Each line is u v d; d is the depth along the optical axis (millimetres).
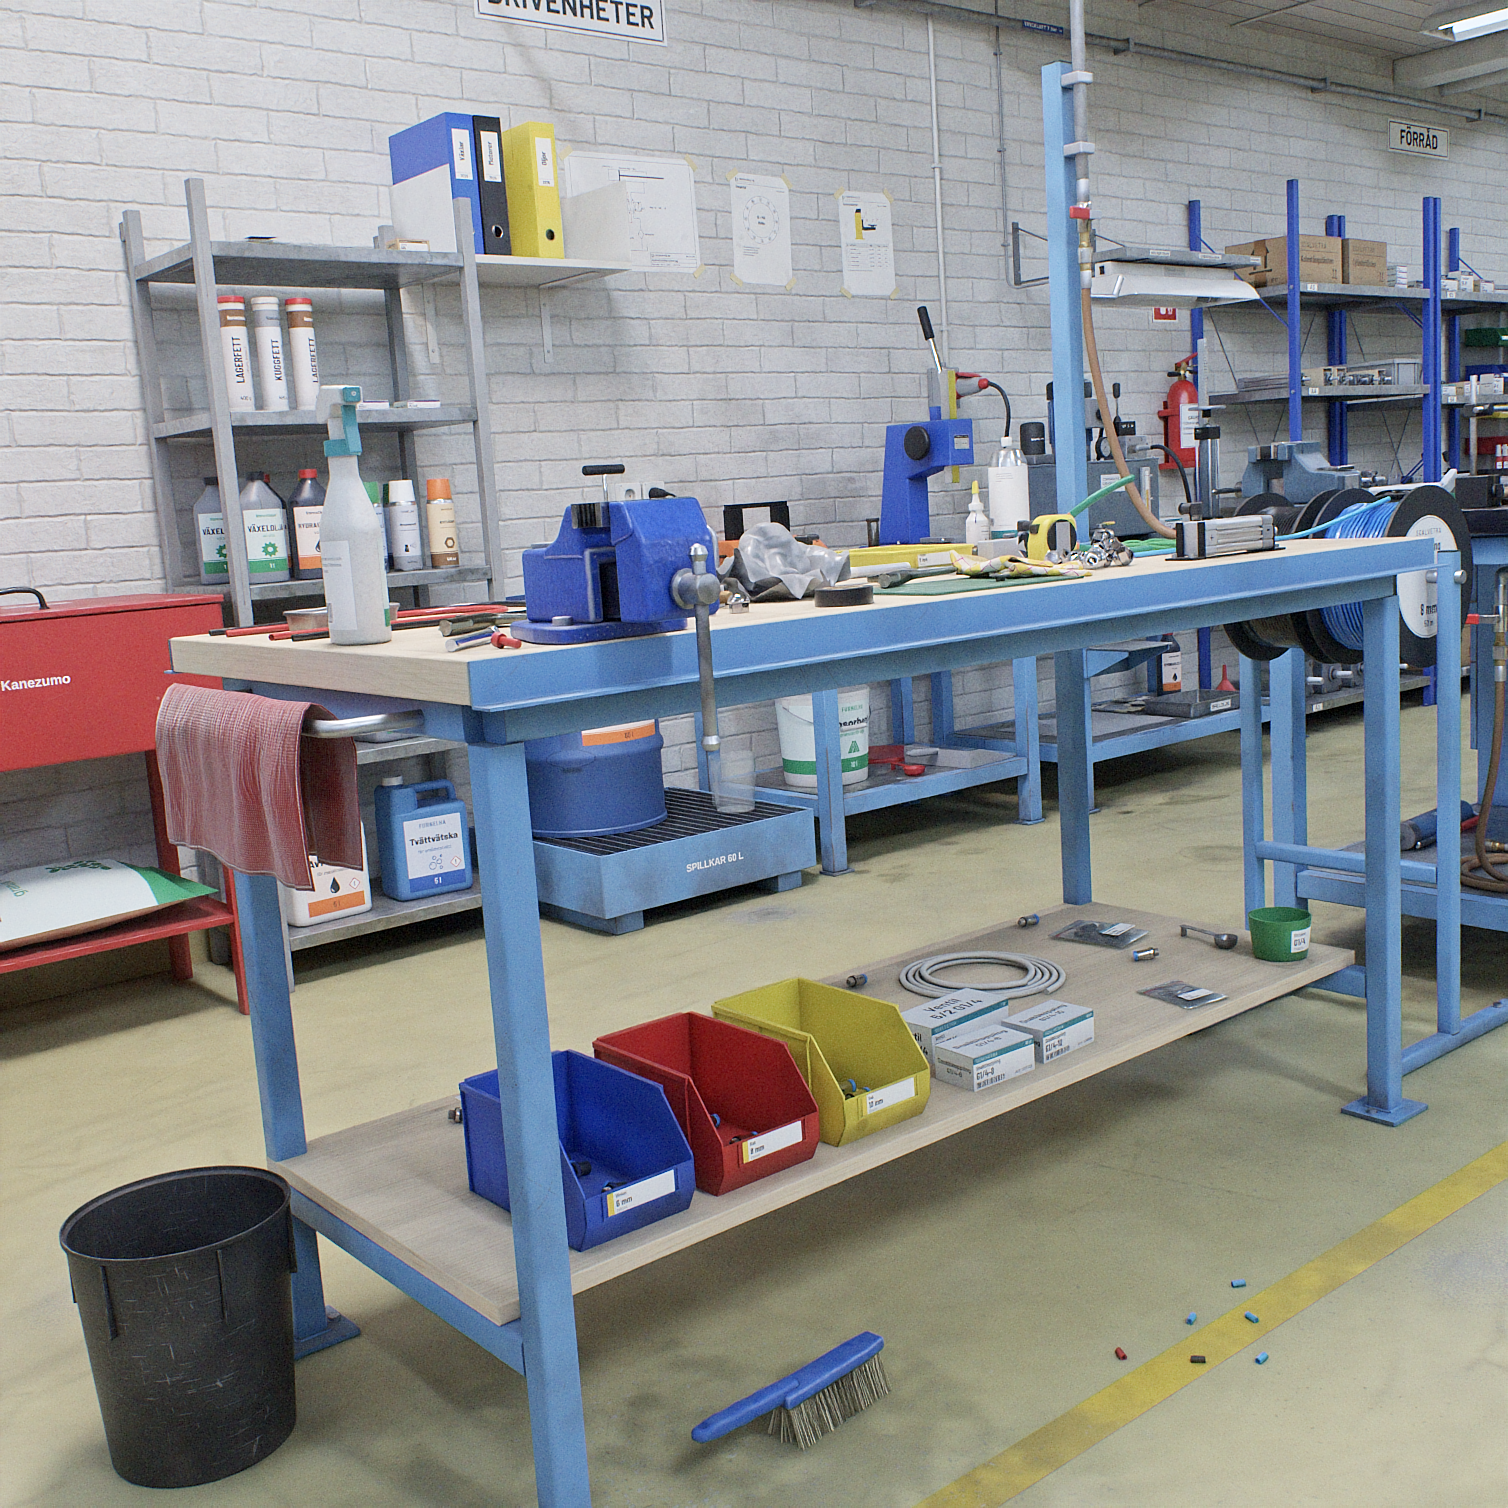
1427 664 2721
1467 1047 2794
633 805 4077
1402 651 2667
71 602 3385
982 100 5316
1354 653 2822
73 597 3620
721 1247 2227
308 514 3581
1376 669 2425
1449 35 5911
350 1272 2223
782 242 4828
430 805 3849
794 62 4806
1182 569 2028
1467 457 7491
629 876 3853
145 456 3696
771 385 4844
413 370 4102
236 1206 1915
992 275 5409
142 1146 2728
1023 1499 1636
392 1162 1967
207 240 3323
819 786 4316
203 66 3712
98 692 3167
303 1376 1960
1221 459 6297
